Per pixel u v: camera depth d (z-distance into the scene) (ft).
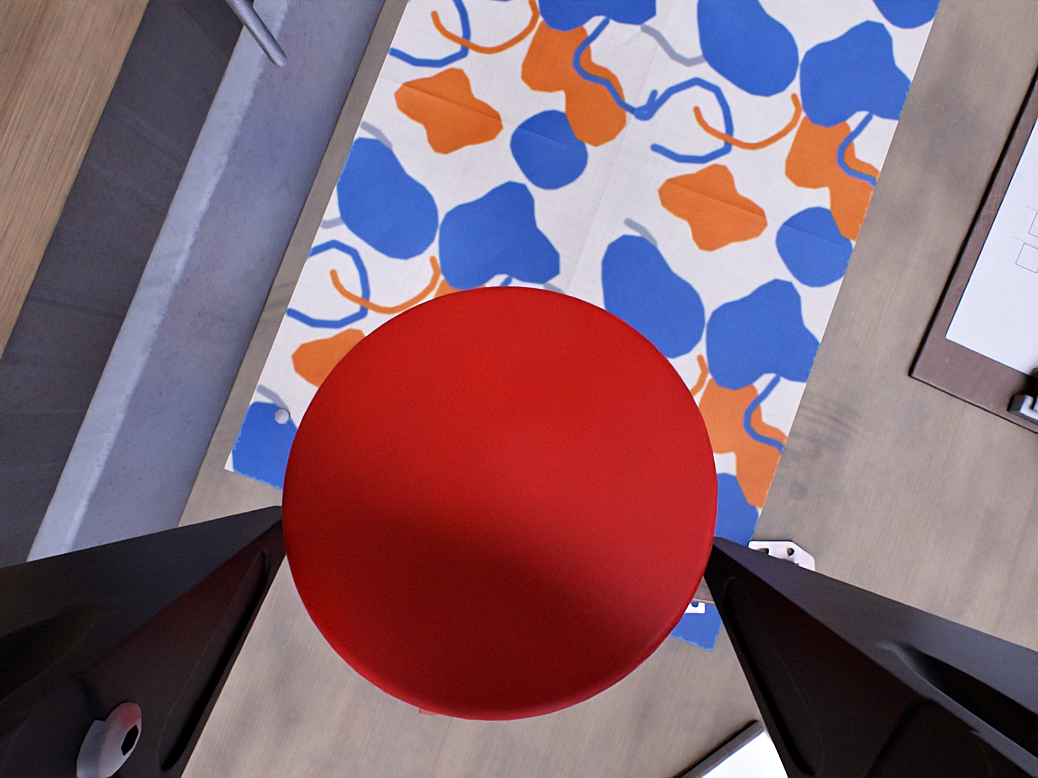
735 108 1.070
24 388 1.563
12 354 1.493
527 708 0.230
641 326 1.051
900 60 1.075
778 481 1.043
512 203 1.061
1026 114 1.061
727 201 1.062
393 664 0.239
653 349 0.305
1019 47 1.080
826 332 1.055
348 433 0.288
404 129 1.066
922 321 1.056
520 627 0.244
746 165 1.065
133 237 1.743
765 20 1.078
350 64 1.035
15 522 1.699
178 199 0.795
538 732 1.022
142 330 0.787
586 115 1.068
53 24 0.574
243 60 0.804
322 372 1.046
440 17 1.076
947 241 1.063
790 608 0.237
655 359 0.302
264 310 1.053
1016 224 1.049
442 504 0.270
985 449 1.046
